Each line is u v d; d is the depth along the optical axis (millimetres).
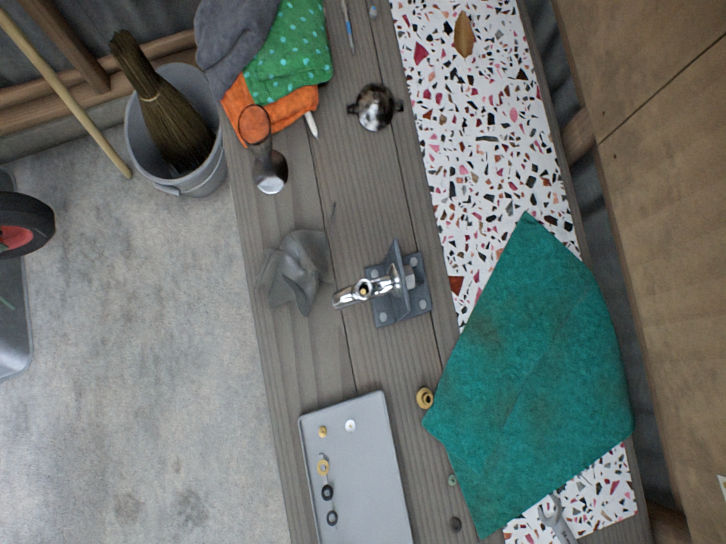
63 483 1560
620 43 685
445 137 891
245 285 1654
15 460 1563
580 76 803
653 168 669
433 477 824
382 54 909
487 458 816
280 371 836
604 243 979
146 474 1573
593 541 820
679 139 609
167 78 1488
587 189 1001
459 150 889
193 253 1661
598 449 831
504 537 815
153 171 1515
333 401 833
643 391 915
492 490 818
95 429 1584
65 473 1564
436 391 834
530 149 894
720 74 535
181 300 1641
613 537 821
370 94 881
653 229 693
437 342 851
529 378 841
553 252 868
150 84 1202
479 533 812
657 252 694
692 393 669
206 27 868
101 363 1609
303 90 851
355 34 912
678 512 828
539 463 825
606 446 832
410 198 879
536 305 856
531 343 834
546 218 880
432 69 906
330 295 854
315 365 839
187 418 1598
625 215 755
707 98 555
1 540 1534
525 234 871
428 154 886
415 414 835
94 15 1354
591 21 742
